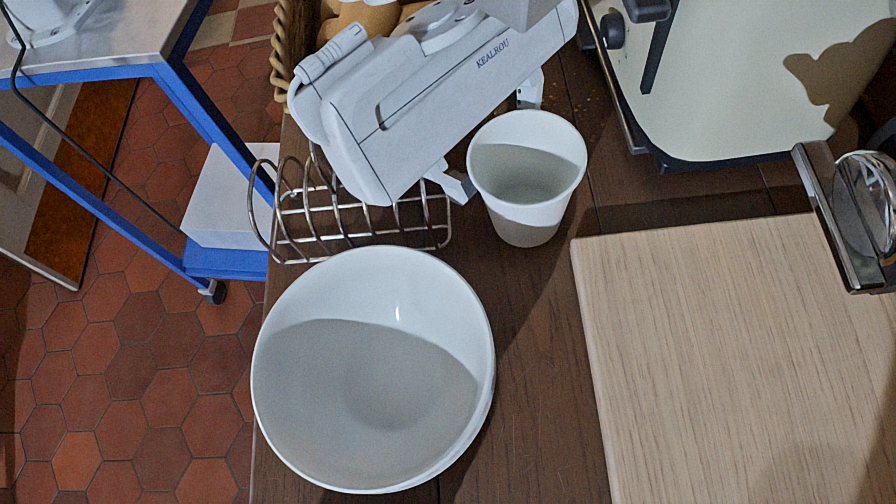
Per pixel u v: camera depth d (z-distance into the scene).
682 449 0.302
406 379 0.330
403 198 0.422
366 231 0.422
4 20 0.657
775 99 0.318
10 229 1.263
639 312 0.343
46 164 0.844
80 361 1.399
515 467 0.330
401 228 0.365
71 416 1.327
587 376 0.350
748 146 0.362
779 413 0.303
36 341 1.447
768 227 0.358
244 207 1.167
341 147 0.271
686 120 0.344
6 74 0.605
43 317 1.482
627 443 0.308
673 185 0.407
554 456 0.330
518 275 0.389
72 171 1.518
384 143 0.284
